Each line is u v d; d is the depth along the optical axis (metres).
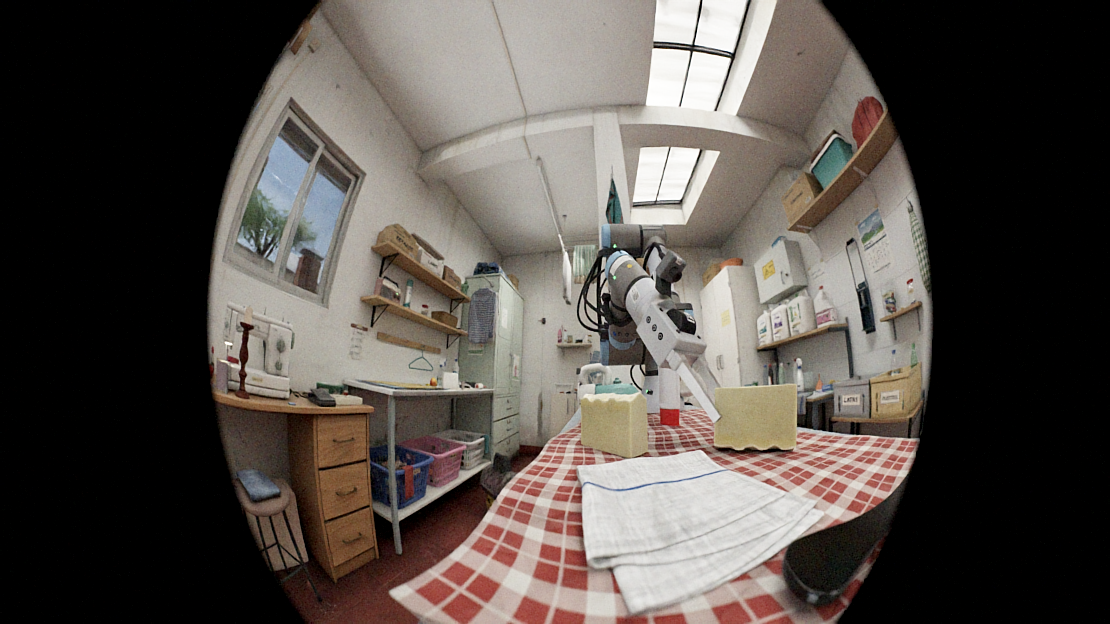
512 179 2.223
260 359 0.485
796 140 1.213
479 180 2.192
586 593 0.063
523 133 1.524
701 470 0.157
